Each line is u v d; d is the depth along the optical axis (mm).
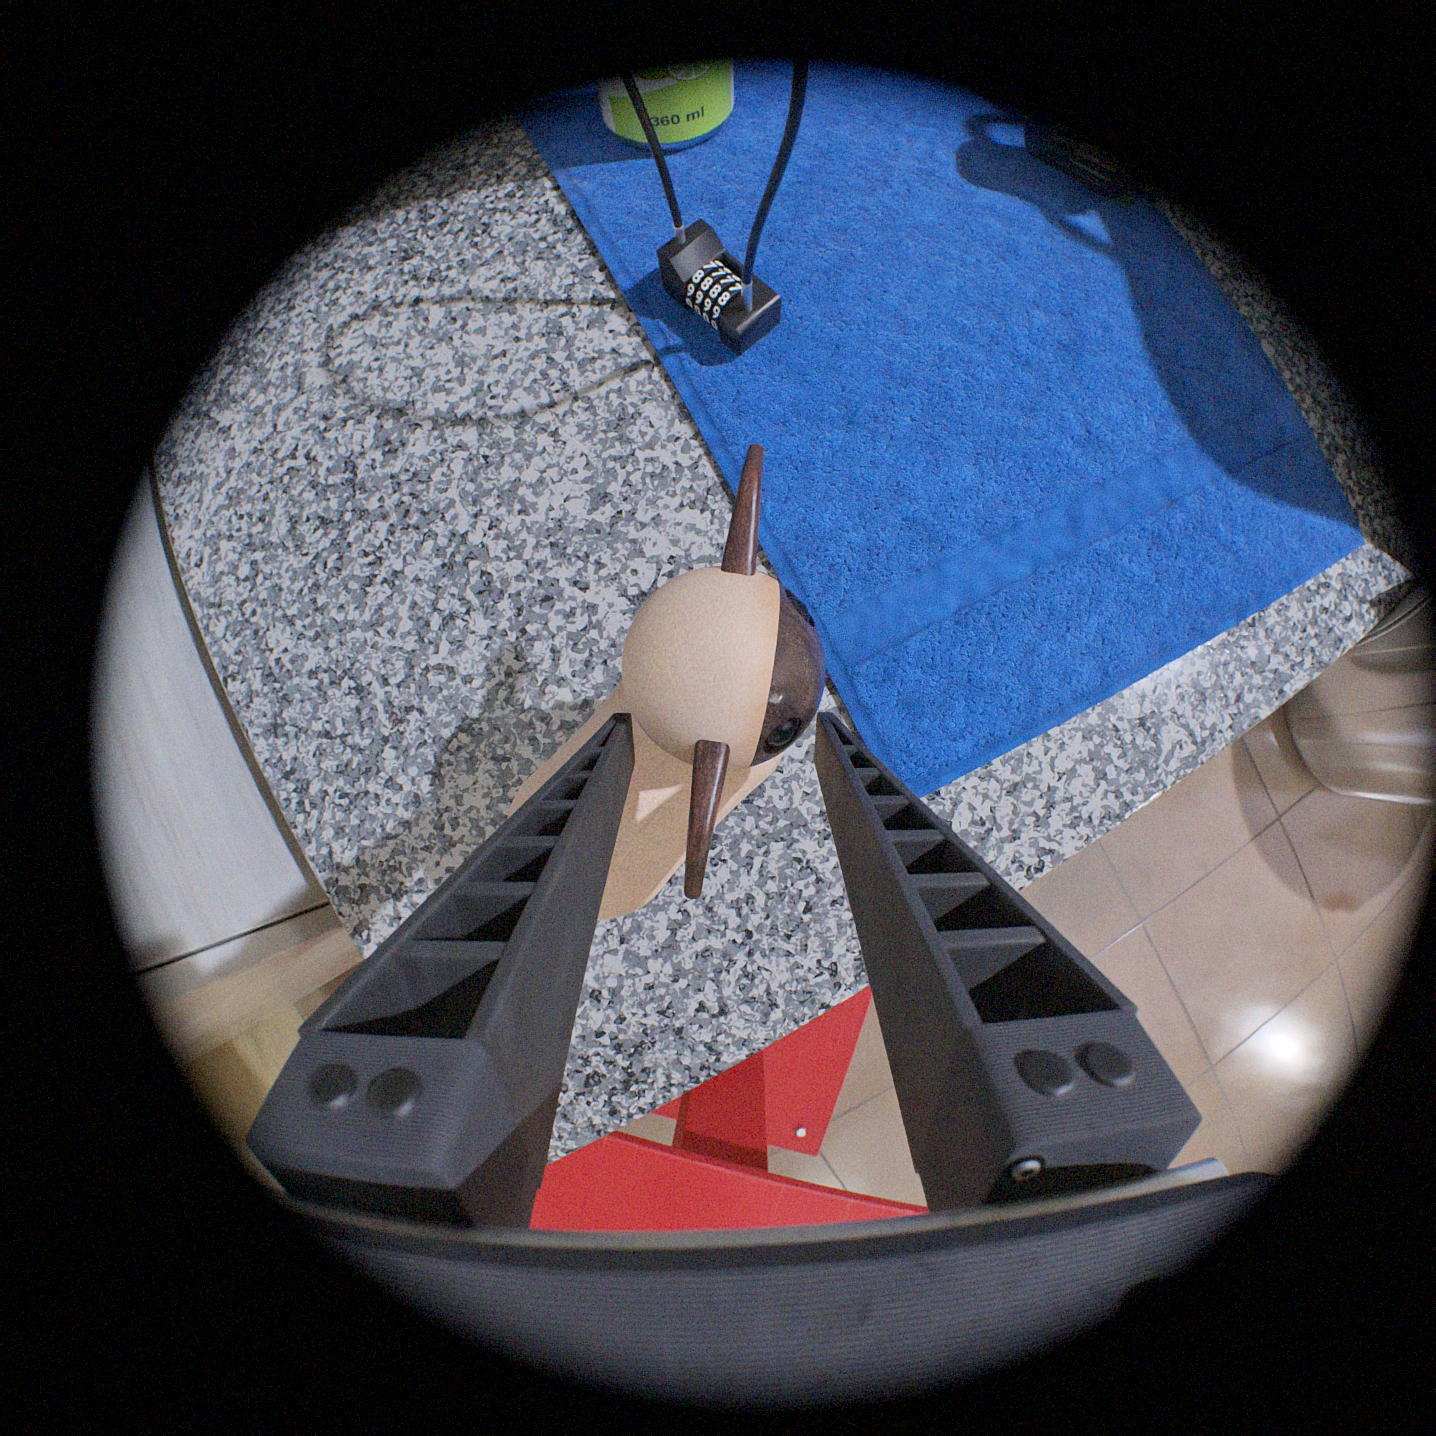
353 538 245
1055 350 250
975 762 246
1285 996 1147
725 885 246
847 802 105
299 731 243
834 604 246
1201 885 1145
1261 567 251
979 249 250
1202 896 1145
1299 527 252
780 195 248
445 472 246
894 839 86
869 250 249
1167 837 1145
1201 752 253
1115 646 248
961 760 246
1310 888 1152
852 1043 1109
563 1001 76
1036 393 249
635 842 158
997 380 249
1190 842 1146
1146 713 252
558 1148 242
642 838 159
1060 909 1137
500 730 245
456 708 245
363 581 245
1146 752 252
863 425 247
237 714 242
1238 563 250
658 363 249
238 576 243
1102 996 57
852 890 101
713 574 121
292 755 242
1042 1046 51
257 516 244
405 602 245
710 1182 422
